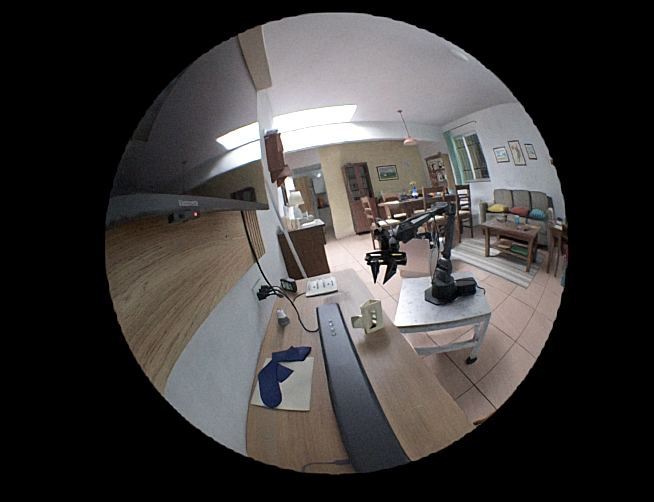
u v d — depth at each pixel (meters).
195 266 0.274
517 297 0.838
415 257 1.769
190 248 0.267
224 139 0.253
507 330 0.634
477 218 3.348
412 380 0.296
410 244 1.779
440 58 0.739
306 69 1.305
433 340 0.958
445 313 0.675
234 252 0.487
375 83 1.801
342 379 0.300
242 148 0.367
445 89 1.610
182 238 0.243
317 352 0.476
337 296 0.818
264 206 0.547
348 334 0.458
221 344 0.310
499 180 2.388
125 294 0.060
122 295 0.051
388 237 0.632
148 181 0.072
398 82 1.717
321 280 1.011
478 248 2.129
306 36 0.611
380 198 5.202
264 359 0.455
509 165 1.901
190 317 0.210
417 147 5.088
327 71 1.425
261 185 0.543
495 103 1.202
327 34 0.617
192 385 0.133
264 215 1.089
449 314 0.657
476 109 1.937
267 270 0.908
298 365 0.422
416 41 0.527
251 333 0.498
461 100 1.813
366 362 0.402
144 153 0.052
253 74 0.489
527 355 0.245
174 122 0.086
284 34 0.479
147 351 0.061
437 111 2.629
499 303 0.941
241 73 0.268
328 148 4.774
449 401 0.182
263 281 0.796
